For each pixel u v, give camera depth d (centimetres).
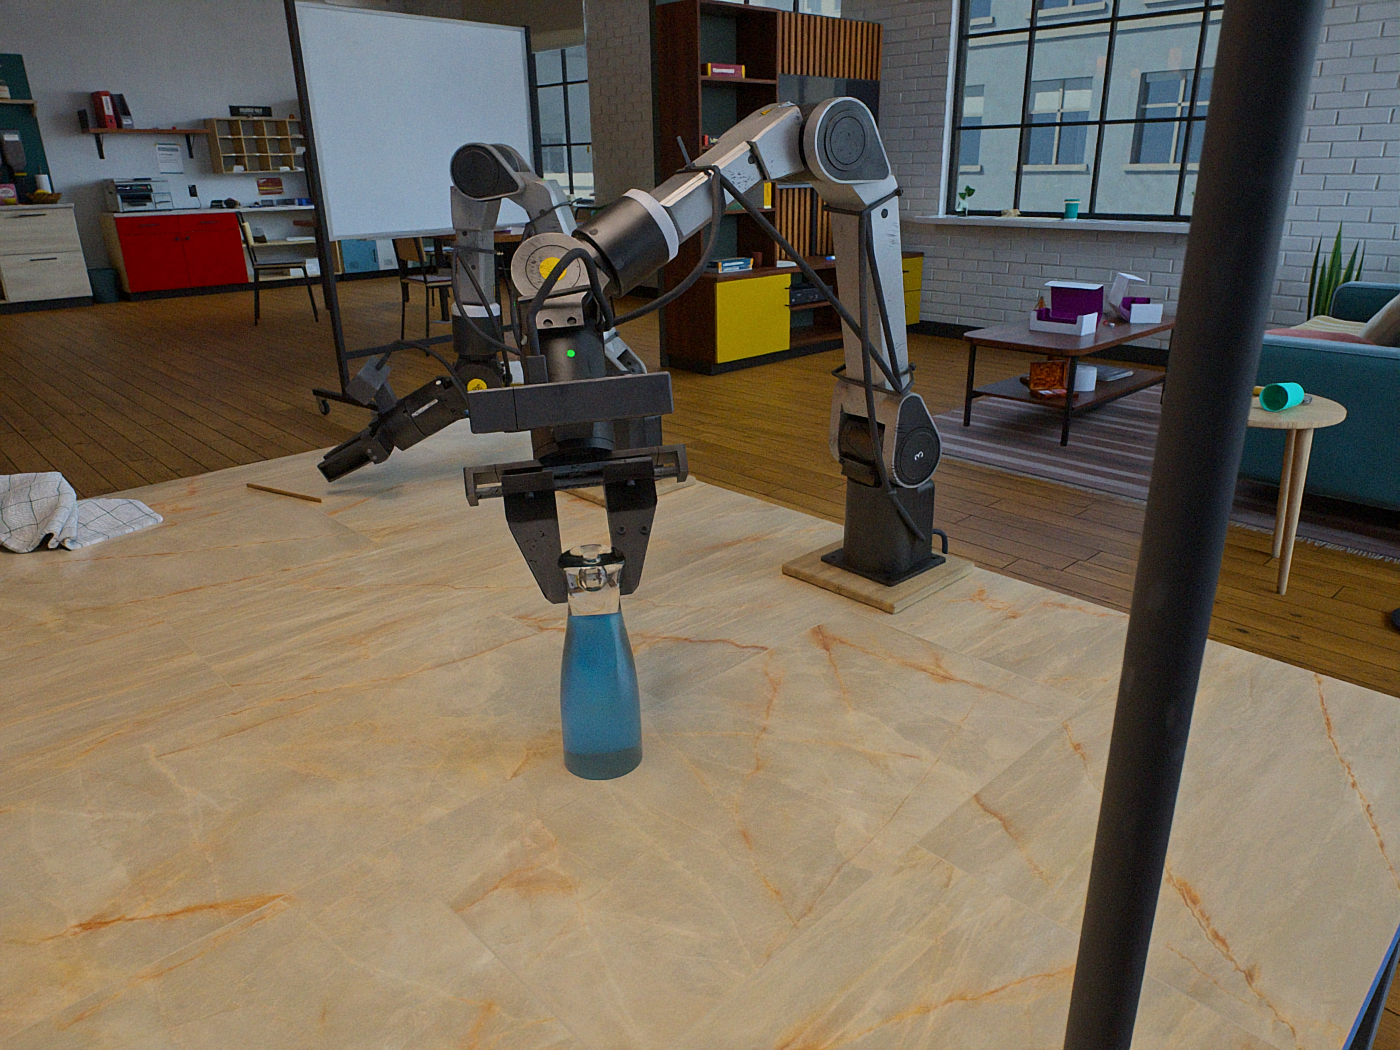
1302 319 497.0
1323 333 320.0
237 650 81.9
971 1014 45.9
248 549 103.6
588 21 840.1
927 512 93.3
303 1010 46.7
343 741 68.6
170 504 118.1
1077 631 82.8
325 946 50.5
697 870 55.5
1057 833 58.1
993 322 626.4
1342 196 471.4
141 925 52.1
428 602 90.3
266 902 53.6
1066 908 52.3
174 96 926.2
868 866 55.6
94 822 60.5
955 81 612.5
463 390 115.6
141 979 48.7
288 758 66.7
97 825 60.2
